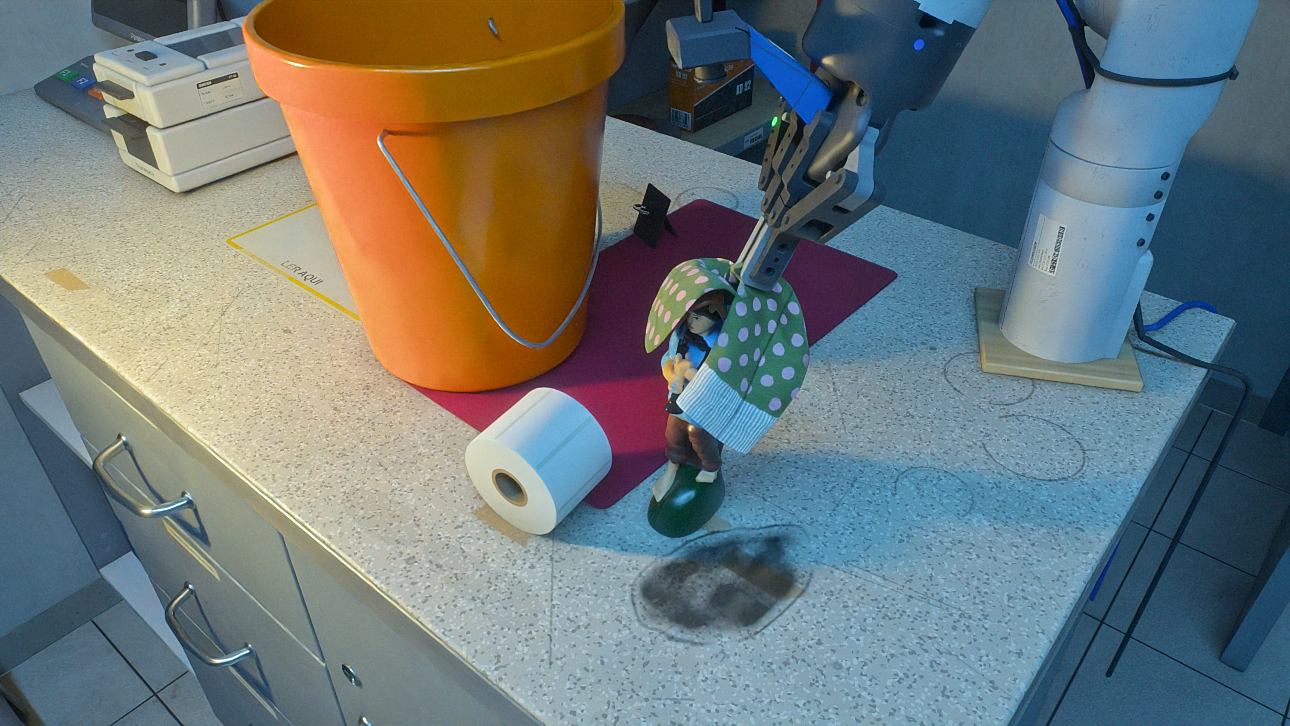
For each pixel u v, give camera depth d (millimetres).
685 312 519
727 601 570
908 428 702
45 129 1179
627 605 568
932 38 432
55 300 851
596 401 727
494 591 577
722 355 528
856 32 437
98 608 1717
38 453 1494
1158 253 2120
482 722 610
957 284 870
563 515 590
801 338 540
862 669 531
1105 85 623
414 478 660
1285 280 1975
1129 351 765
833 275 880
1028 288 741
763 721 505
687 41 438
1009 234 2336
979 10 435
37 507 1552
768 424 547
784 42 2504
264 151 1073
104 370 787
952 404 726
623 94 2323
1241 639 1581
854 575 587
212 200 1015
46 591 1623
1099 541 610
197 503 850
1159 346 759
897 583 582
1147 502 1953
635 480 655
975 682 524
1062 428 702
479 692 545
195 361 774
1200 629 1691
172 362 773
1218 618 1711
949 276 882
